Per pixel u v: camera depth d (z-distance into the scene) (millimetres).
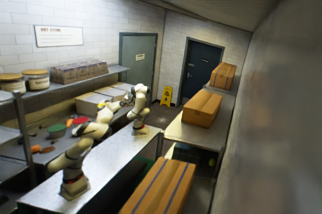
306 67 118
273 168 129
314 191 72
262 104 245
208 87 2209
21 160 1343
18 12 1332
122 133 1932
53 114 1810
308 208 73
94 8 1946
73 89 1958
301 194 81
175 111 4011
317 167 75
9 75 1284
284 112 139
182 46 3724
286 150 114
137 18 2708
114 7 2215
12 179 1596
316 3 133
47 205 1138
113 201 1674
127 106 2265
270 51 308
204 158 1431
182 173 909
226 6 704
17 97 1101
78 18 1799
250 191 179
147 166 2224
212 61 4034
